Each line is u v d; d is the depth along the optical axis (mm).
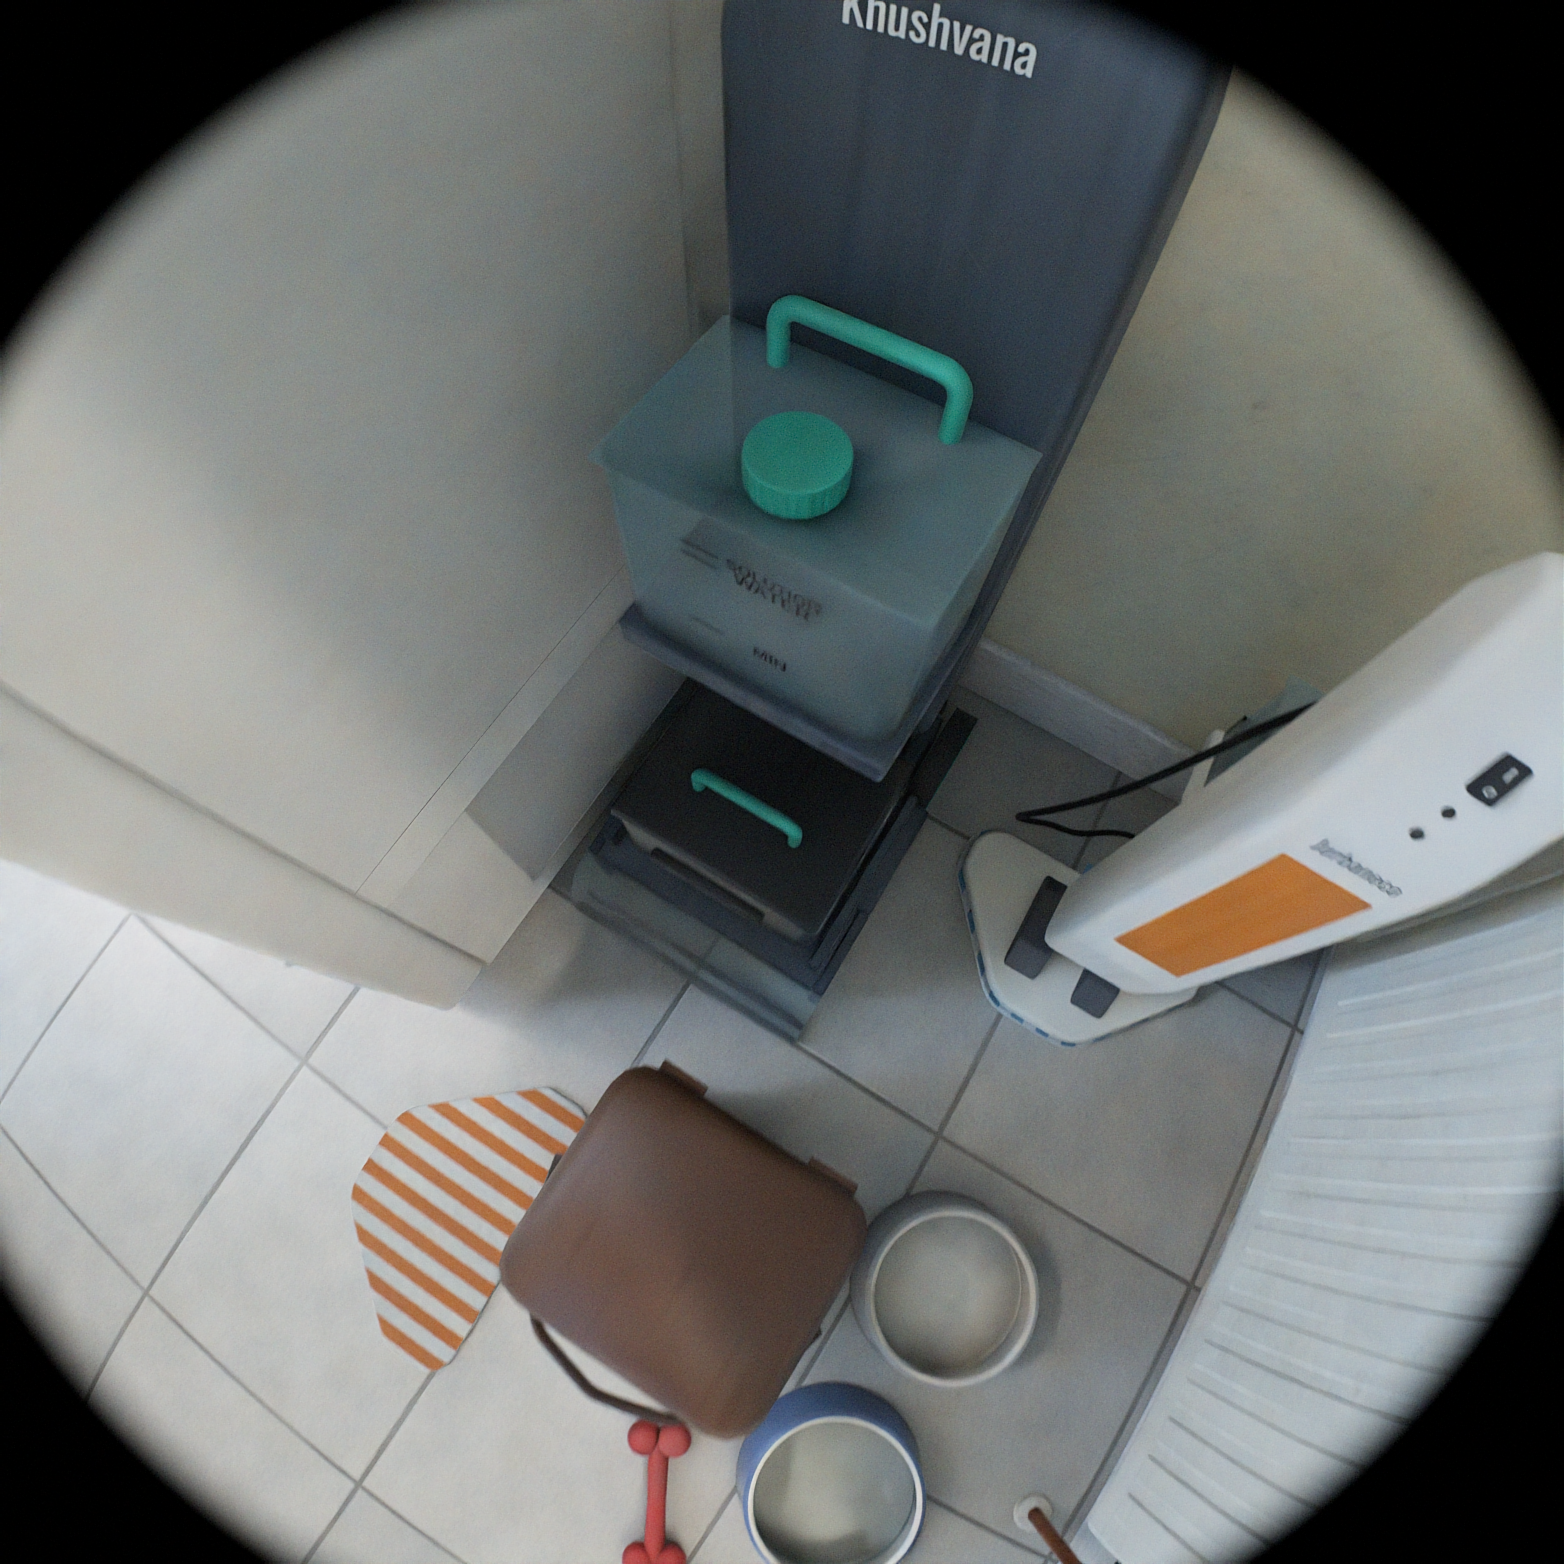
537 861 785
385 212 283
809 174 316
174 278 227
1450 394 408
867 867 742
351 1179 760
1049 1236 748
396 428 355
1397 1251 430
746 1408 488
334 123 240
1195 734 814
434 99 268
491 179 317
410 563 413
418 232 303
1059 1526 651
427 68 255
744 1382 494
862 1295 687
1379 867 370
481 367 380
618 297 440
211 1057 798
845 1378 703
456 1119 776
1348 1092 565
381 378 331
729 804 682
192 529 289
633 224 414
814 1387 691
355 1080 794
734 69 288
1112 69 222
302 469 321
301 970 834
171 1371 683
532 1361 705
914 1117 789
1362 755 335
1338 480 505
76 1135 763
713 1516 658
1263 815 406
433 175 291
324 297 283
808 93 283
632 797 684
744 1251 524
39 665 257
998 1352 687
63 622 258
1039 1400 694
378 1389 690
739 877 660
